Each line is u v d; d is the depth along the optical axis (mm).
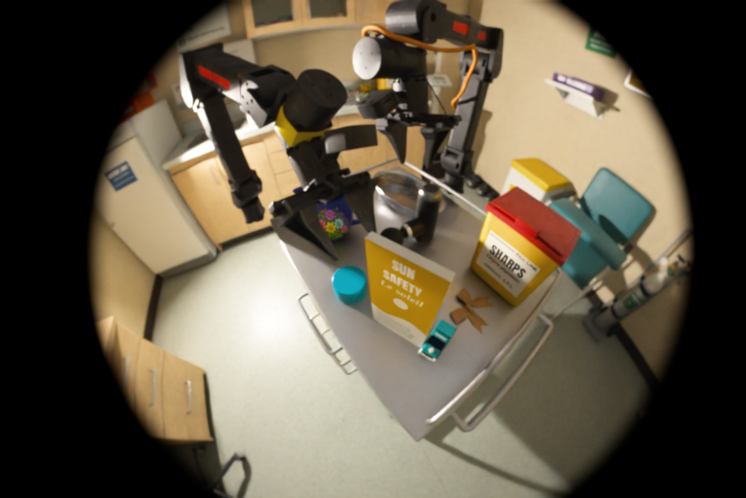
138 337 591
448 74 1825
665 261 687
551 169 1366
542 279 323
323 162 255
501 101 1595
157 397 558
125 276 974
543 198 1292
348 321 393
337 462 810
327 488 716
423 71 277
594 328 1203
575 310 1339
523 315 399
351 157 1574
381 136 1540
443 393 314
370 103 260
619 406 845
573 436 803
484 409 326
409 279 240
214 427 825
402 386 322
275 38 1097
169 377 688
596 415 850
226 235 1548
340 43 1316
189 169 1068
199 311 1283
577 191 1284
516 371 367
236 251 1653
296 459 797
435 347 335
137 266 1126
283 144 257
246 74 208
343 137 205
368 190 310
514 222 319
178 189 1147
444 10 217
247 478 683
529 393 1012
